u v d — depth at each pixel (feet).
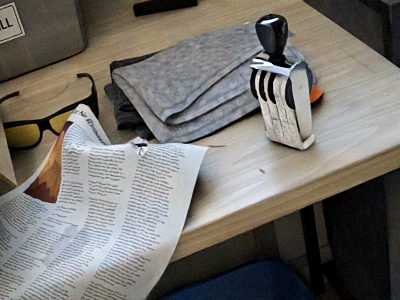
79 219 2.382
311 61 2.947
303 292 4.016
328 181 2.359
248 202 2.304
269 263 4.248
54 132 2.789
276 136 2.520
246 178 2.406
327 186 2.367
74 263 2.214
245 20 3.372
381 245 4.413
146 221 2.263
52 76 3.295
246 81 2.723
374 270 4.698
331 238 5.267
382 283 4.628
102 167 2.335
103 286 2.200
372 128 2.494
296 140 2.437
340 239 5.099
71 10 3.304
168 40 3.357
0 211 2.397
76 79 3.222
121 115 2.726
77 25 3.356
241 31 2.954
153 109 2.646
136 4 3.622
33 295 2.151
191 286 4.195
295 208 2.363
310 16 3.280
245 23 3.342
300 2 3.420
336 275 5.658
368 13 3.478
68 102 3.065
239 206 2.297
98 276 2.188
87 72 3.256
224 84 2.720
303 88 2.359
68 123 2.536
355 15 3.607
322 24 3.194
